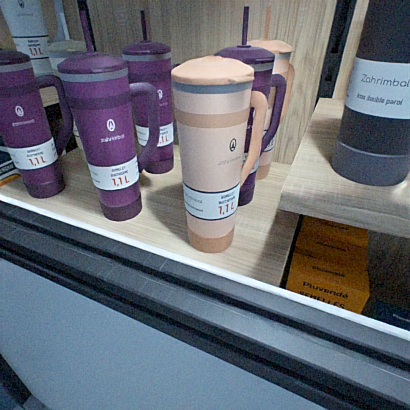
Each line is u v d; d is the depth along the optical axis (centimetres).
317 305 18.6
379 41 23.1
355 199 26.8
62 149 58.4
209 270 21.4
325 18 51.0
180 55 66.1
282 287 74.3
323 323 17.5
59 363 58.1
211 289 20.0
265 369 17.8
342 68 53.7
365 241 52.3
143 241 46.4
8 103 46.5
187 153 34.9
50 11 75.4
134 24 67.1
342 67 53.7
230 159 34.5
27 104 48.2
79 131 42.0
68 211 54.0
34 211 28.6
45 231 26.5
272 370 17.6
